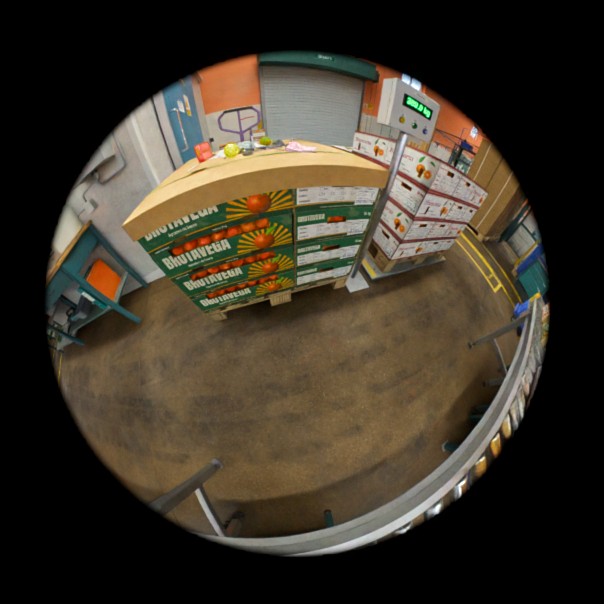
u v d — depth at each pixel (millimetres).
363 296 1123
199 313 1056
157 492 325
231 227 536
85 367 686
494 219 1322
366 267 1196
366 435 670
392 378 830
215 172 396
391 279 1207
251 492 485
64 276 294
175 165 762
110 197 455
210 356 906
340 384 833
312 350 937
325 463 599
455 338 924
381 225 993
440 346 905
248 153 515
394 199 777
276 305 1088
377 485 482
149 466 437
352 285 1161
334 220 661
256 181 384
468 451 143
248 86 1191
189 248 517
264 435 688
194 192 339
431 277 1236
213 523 208
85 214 379
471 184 461
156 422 638
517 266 1431
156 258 464
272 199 462
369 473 538
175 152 671
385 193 579
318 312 1062
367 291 1145
